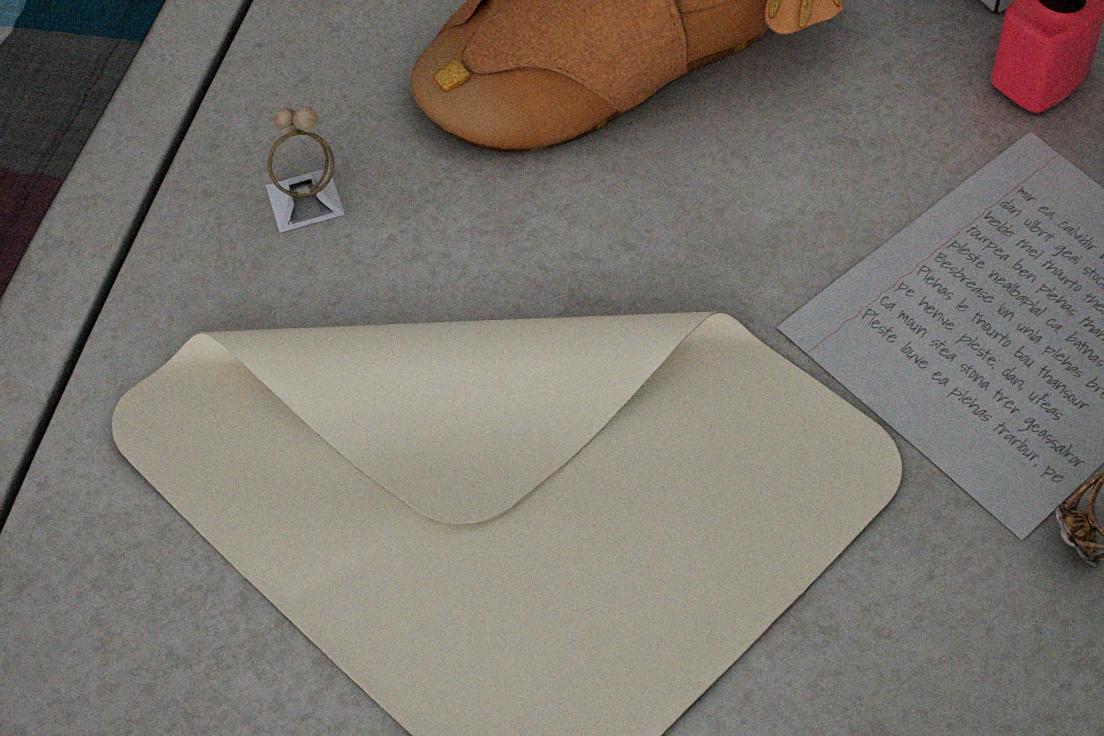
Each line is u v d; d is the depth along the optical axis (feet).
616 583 1.389
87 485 1.471
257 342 1.507
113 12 1.837
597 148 1.686
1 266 1.622
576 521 1.424
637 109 1.717
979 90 1.721
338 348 1.500
